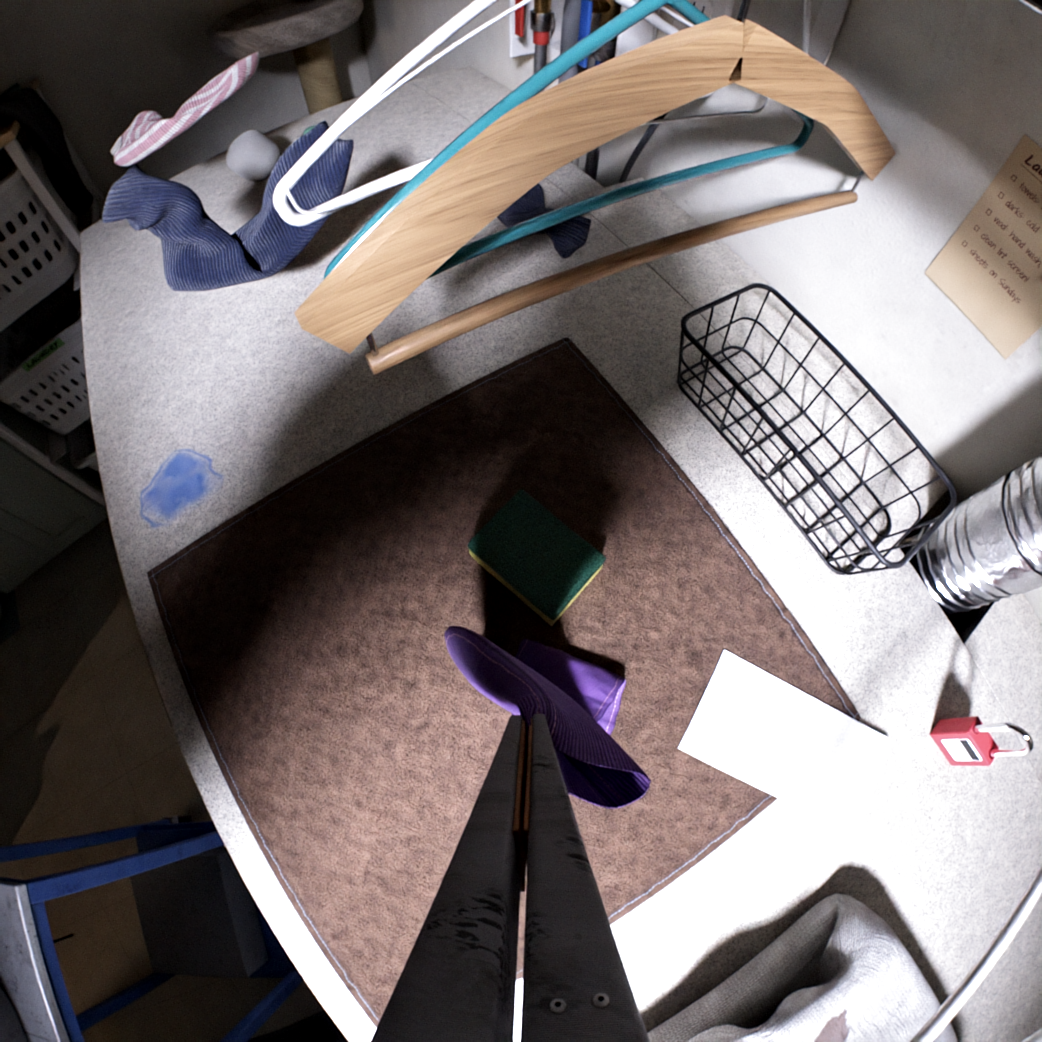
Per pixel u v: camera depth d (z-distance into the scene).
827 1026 0.205
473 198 0.189
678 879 0.303
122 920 0.933
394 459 0.403
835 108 0.225
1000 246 0.262
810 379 0.452
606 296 0.477
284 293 0.475
